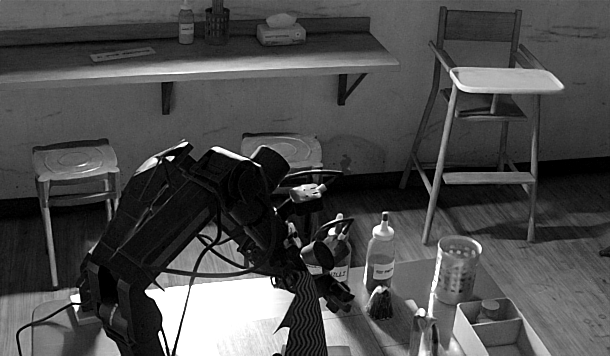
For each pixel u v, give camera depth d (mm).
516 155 3955
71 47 3104
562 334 2942
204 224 1180
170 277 3137
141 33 3210
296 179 3711
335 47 3239
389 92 3624
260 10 3304
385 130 3710
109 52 3058
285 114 3552
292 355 1398
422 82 3640
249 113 3509
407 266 1963
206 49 3145
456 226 3583
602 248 3478
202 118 3466
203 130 3494
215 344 1672
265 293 1839
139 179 1509
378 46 3278
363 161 3760
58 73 2863
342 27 3406
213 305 1789
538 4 3593
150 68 2942
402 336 1727
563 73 3798
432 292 1875
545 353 1594
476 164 3798
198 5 3231
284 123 3571
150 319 1124
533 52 3704
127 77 2877
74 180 2821
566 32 3696
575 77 3825
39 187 2799
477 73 3173
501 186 3886
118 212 1579
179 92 3386
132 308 1085
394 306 1819
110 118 3364
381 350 1684
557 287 3206
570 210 3758
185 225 1146
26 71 2869
